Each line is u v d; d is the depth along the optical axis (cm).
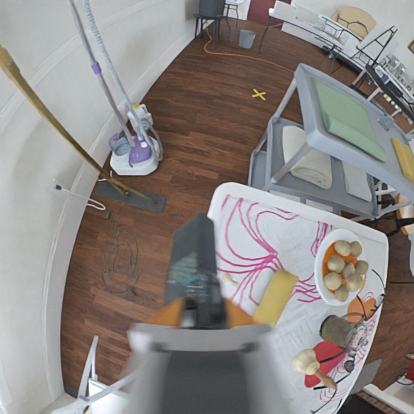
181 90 147.7
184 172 124.6
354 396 70.2
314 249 42.2
